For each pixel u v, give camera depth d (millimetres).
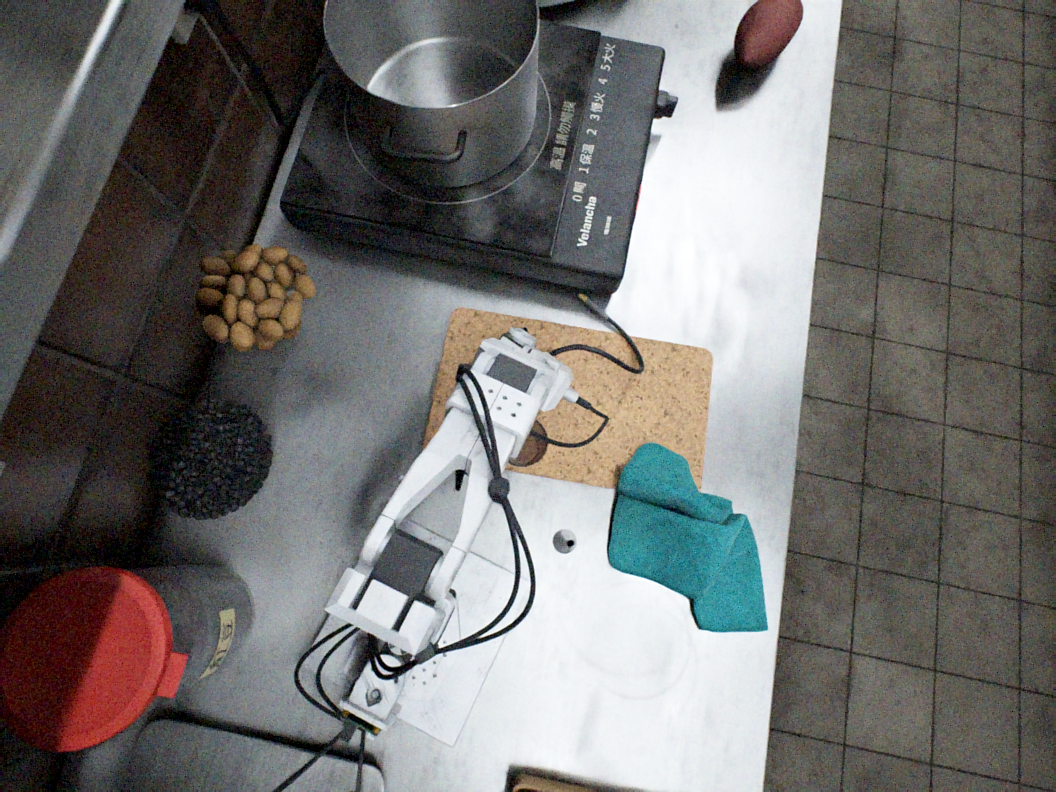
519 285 617
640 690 527
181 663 387
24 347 143
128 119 160
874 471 1430
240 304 488
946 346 1514
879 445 1446
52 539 440
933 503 1416
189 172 505
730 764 515
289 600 536
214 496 469
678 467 554
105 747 504
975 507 1416
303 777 487
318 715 514
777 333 613
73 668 381
